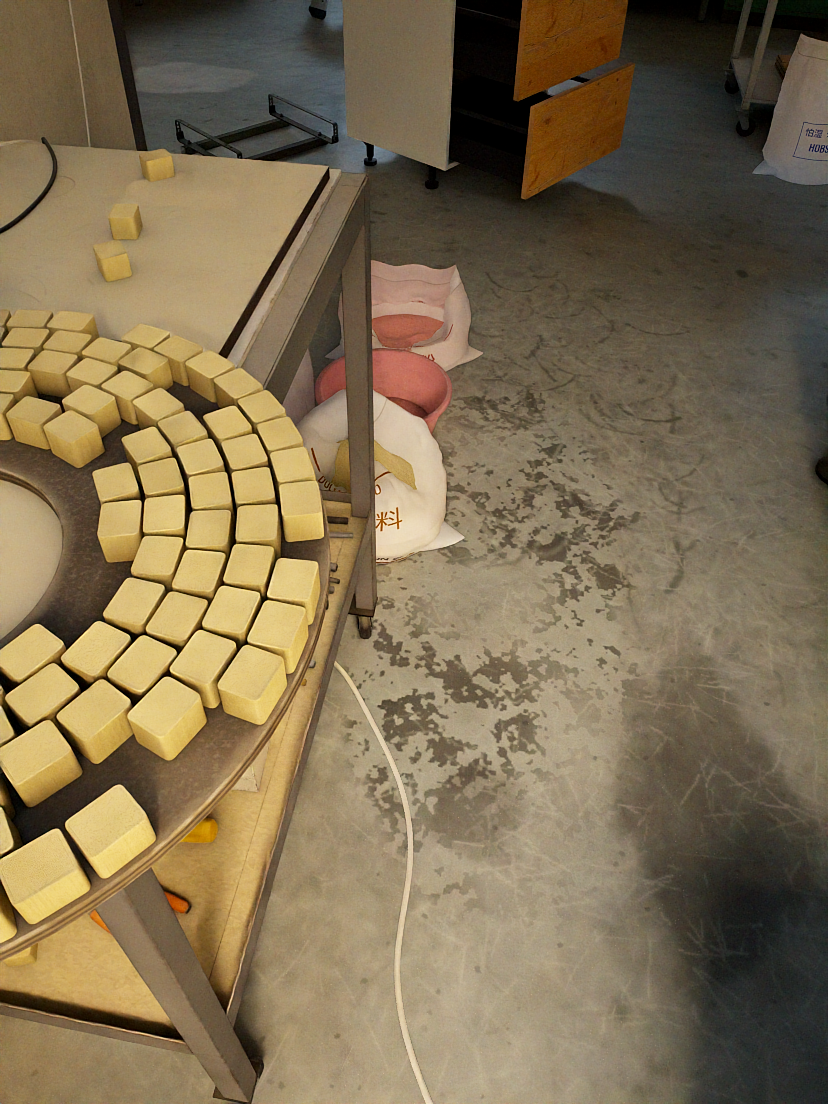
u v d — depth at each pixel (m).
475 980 1.233
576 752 1.494
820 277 2.662
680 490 1.964
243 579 0.514
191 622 0.491
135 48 4.074
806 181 3.118
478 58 2.607
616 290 2.572
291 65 3.922
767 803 1.433
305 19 4.435
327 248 0.919
